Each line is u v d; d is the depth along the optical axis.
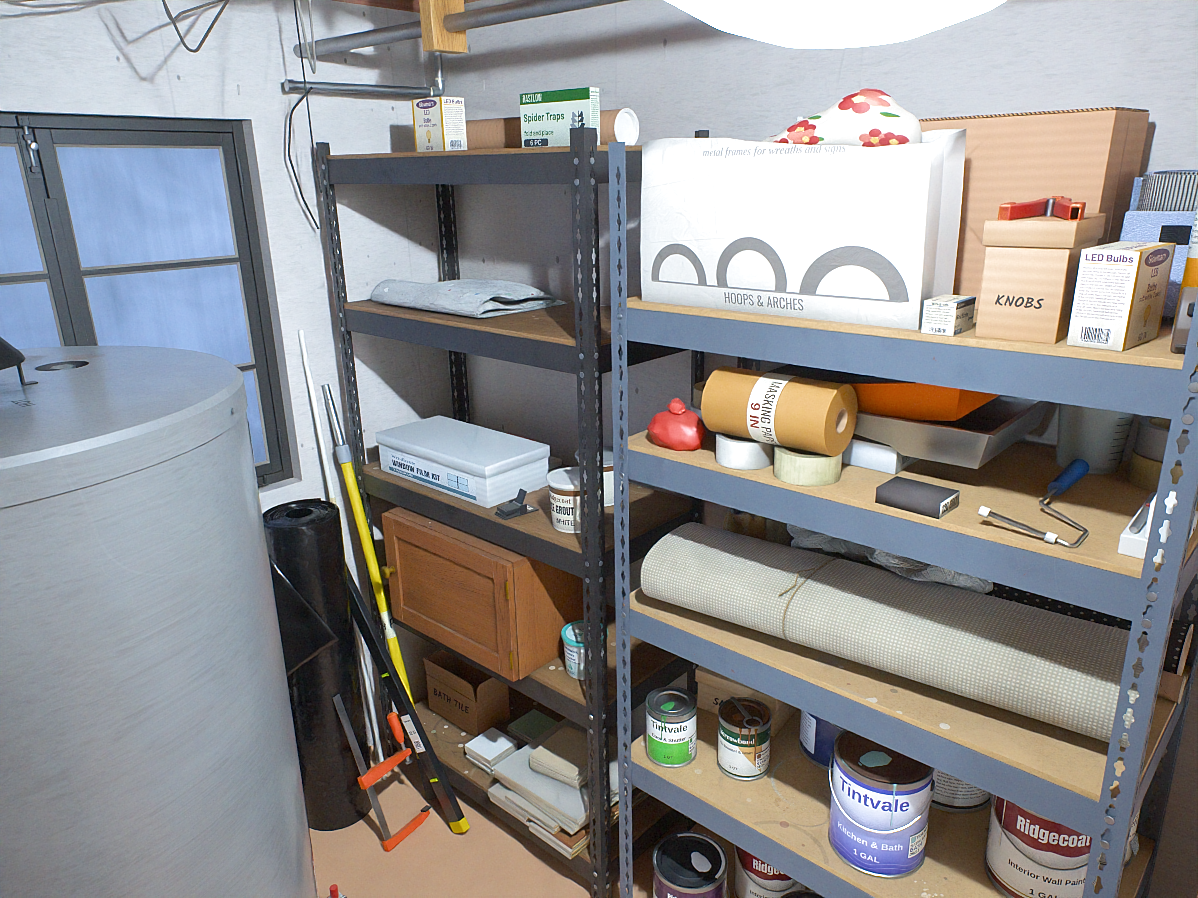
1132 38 1.354
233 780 1.061
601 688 1.970
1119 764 1.245
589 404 1.750
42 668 0.850
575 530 1.962
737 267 1.371
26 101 1.787
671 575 1.616
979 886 1.494
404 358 2.593
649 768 1.801
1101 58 1.386
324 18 2.212
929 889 1.489
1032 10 1.432
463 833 2.419
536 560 2.059
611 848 2.181
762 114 1.793
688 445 1.547
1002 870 1.473
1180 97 1.332
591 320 1.702
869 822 1.488
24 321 1.907
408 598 2.337
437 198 2.468
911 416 1.366
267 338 2.310
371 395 2.532
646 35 1.935
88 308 1.984
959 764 1.313
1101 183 1.208
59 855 0.902
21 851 0.880
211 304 2.196
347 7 2.252
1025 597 1.540
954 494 1.268
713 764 1.800
